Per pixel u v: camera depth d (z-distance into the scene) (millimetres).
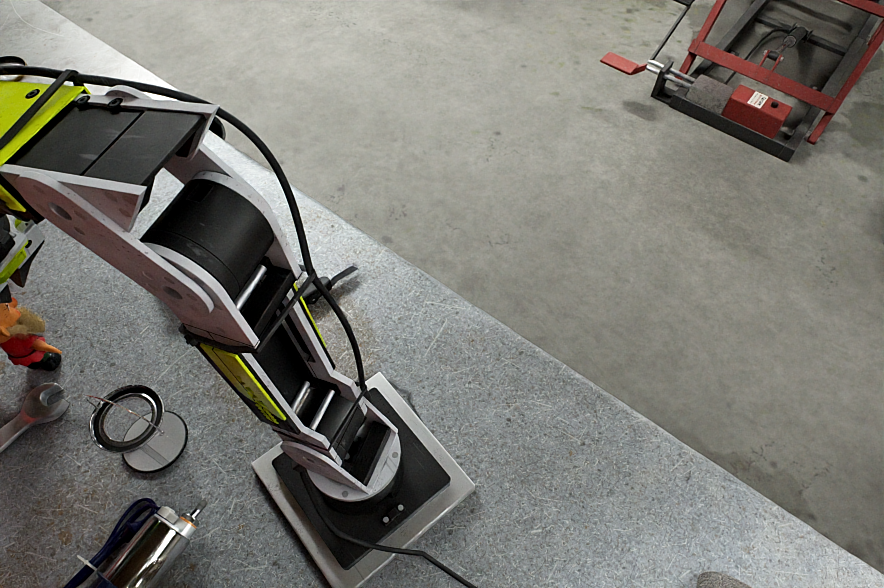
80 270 816
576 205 2076
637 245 1984
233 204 312
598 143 2245
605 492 662
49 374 732
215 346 354
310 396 535
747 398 1690
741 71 2234
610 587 609
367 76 2444
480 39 2590
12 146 285
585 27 2648
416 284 811
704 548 630
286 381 492
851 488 1553
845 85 2113
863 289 1898
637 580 613
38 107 298
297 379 509
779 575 616
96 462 673
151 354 749
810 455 1600
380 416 563
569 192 2109
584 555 626
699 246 1984
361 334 768
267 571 614
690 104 2295
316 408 522
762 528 642
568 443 692
